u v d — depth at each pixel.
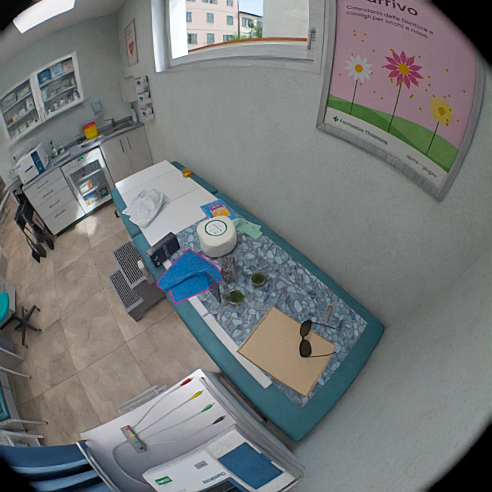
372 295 0.744
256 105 0.722
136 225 1.067
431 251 0.426
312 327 0.697
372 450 0.175
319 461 0.270
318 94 0.492
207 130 1.102
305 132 0.633
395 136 0.374
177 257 0.921
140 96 1.429
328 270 0.927
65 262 1.721
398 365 0.404
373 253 0.656
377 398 0.360
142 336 1.303
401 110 0.309
